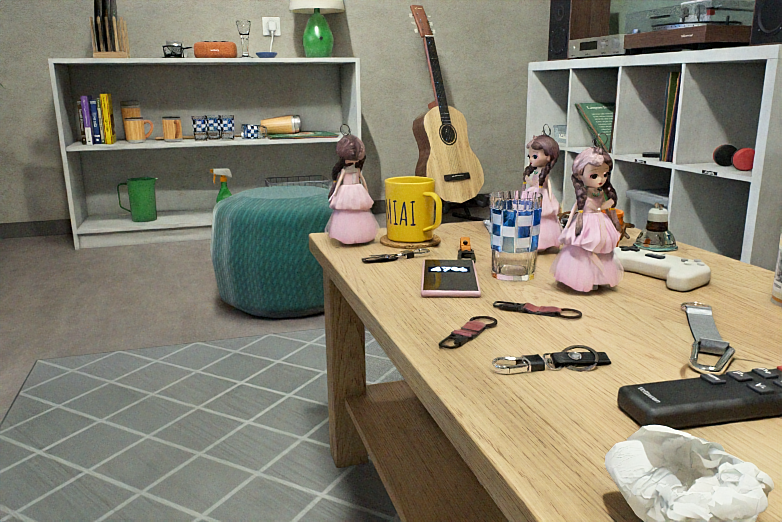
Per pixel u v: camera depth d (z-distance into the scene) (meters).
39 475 1.202
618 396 0.523
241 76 3.237
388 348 0.698
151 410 1.439
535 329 0.697
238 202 1.980
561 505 0.407
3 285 2.394
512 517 0.431
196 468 1.218
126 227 2.941
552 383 0.572
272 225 1.891
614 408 0.527
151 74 3.125
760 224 2.022
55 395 1.515
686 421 0.490
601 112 2.912
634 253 0.903
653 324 0.707
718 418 0.496
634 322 0.714
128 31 3.072
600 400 0.540
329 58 2.999
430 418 1.100
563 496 0.416
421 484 0.919
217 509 1.099
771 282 0.848
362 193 1.059
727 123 2.351
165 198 3.283
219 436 1.328
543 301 0.786
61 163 3.134
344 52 3.365
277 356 1.717
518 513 0.421
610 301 0.783
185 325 1.967
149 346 1.811
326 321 1.176
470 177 3.259
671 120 2.372
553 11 3.156
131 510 1.099
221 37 3.188
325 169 3.466
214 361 1.691
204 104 3.223
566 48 3.095
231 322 1.987
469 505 0.872
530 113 3.300
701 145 2.345
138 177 3.223
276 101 3.312
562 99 3.328
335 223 1.060
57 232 3.202
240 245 1.922
